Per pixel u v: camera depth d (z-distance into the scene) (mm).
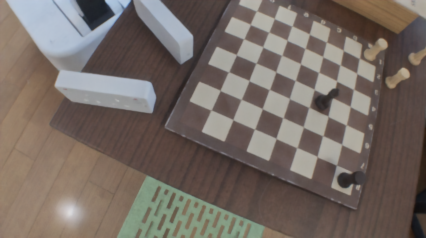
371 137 445
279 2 521
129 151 414
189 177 411
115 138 419
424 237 1094
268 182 419
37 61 1246
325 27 512
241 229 675
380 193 429
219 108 436
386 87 499
